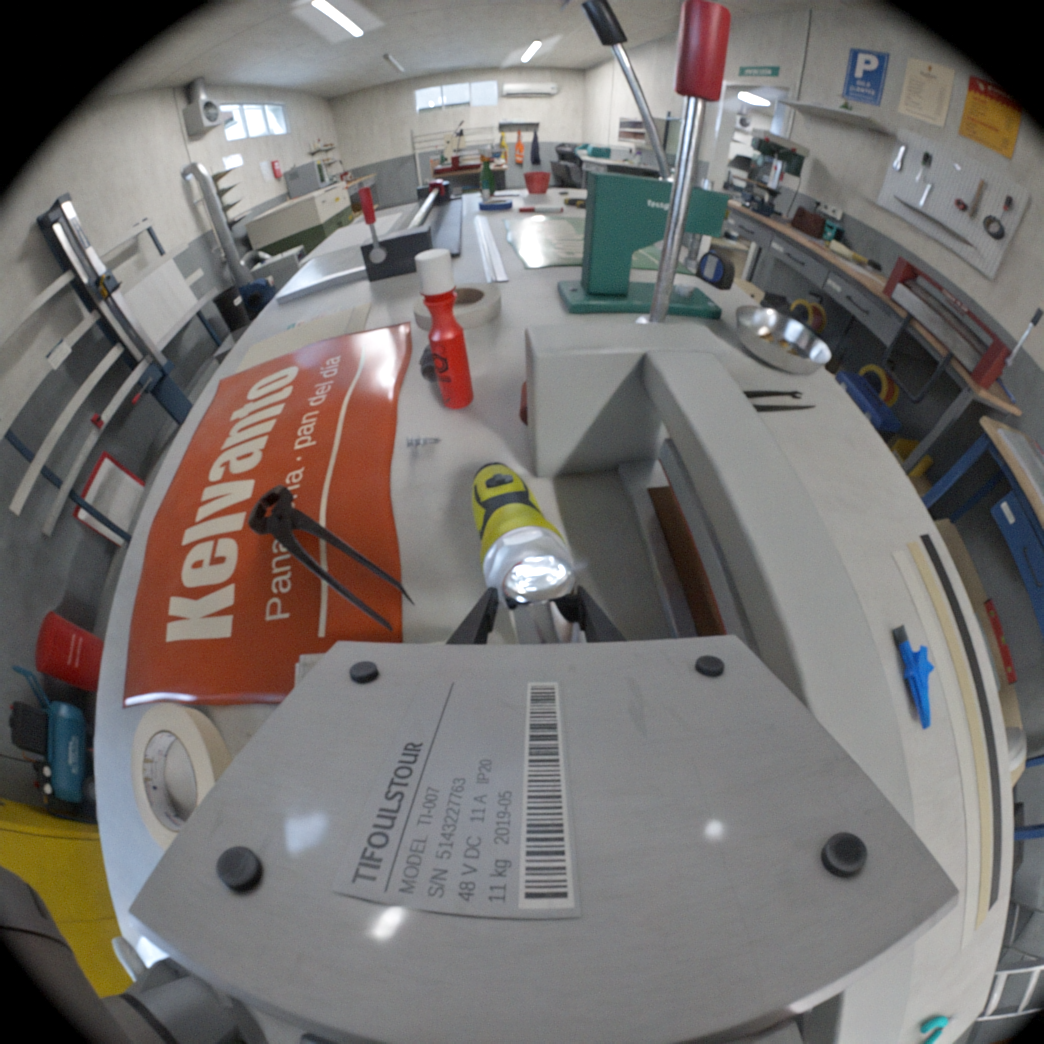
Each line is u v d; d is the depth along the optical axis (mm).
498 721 58
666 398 195
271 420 353
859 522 298
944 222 547
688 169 128
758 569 140
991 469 938
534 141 4248
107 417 1025
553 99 3411
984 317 672
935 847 149
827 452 341
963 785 169
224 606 250
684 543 266
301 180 2493
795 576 136
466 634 123
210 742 182
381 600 256
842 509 304
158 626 237
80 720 710
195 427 369
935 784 178
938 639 238
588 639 144
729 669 71
